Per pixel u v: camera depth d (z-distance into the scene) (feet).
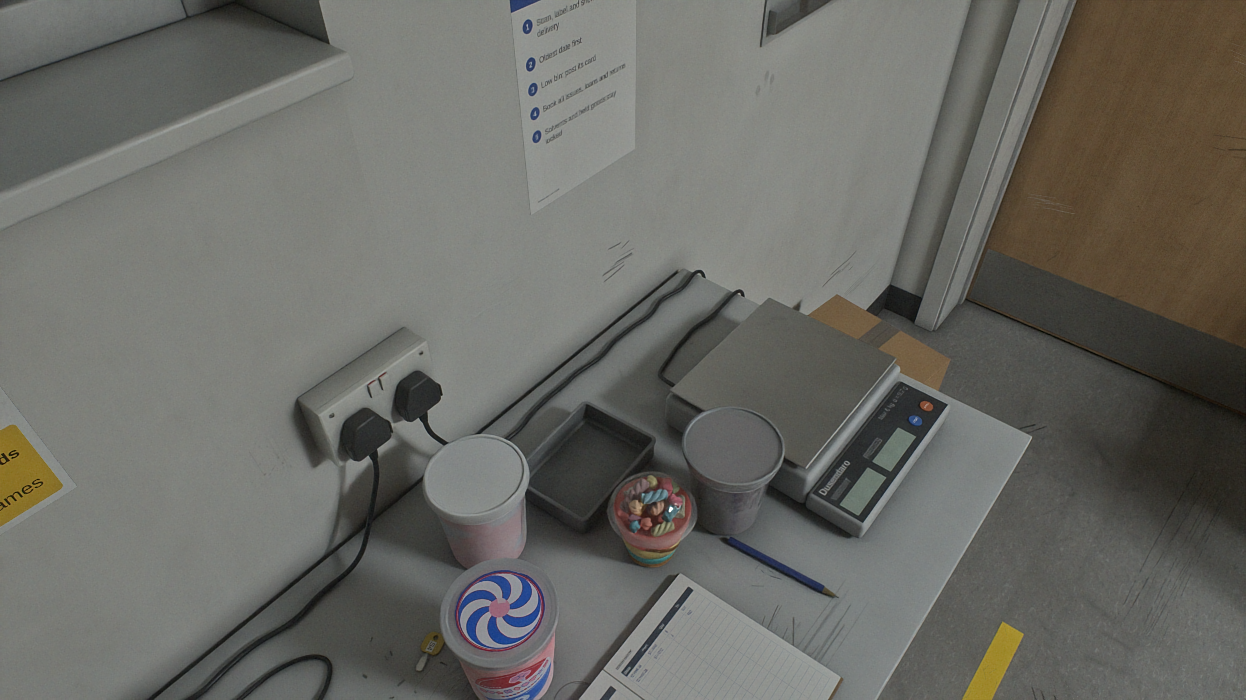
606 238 3.919
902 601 3.143
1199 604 6.362
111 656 2.689
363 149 2.580
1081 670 5.984
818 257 6.470
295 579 3.241
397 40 2.499
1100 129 7.152
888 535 3.355
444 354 3.348
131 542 2.551
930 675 5.958
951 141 7.370
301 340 2.726
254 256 2.442
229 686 2.907
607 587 3.186
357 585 3.193
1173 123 6.771
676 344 4.172
